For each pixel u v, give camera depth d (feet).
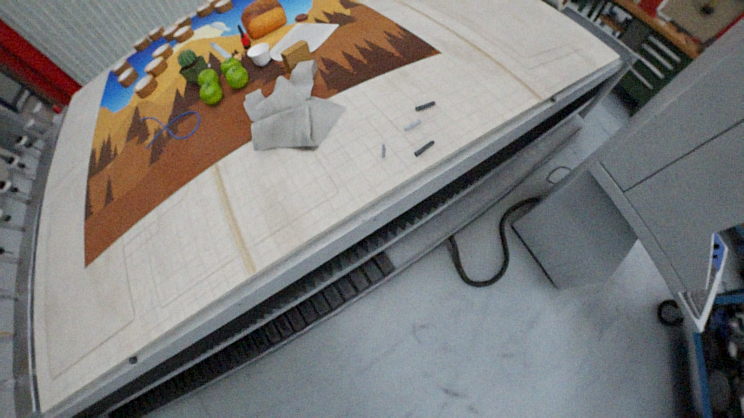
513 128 2.169
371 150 1.974
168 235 1.737
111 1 3.995
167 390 2.790
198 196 1.866
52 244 1.704
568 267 3.367
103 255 1.662
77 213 1.853
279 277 1.746
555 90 2.308
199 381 2.920
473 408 3.279
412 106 2.152
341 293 3.654
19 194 2.307
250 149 2.022
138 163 2.049
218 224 1.767
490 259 4.225
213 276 1.614
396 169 1.905
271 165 1.949
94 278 1.572
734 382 1.994
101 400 1.694
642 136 1.448
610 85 3.807
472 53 2.506
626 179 1.783
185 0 5.495
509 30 2.798
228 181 1.909
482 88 2.262
